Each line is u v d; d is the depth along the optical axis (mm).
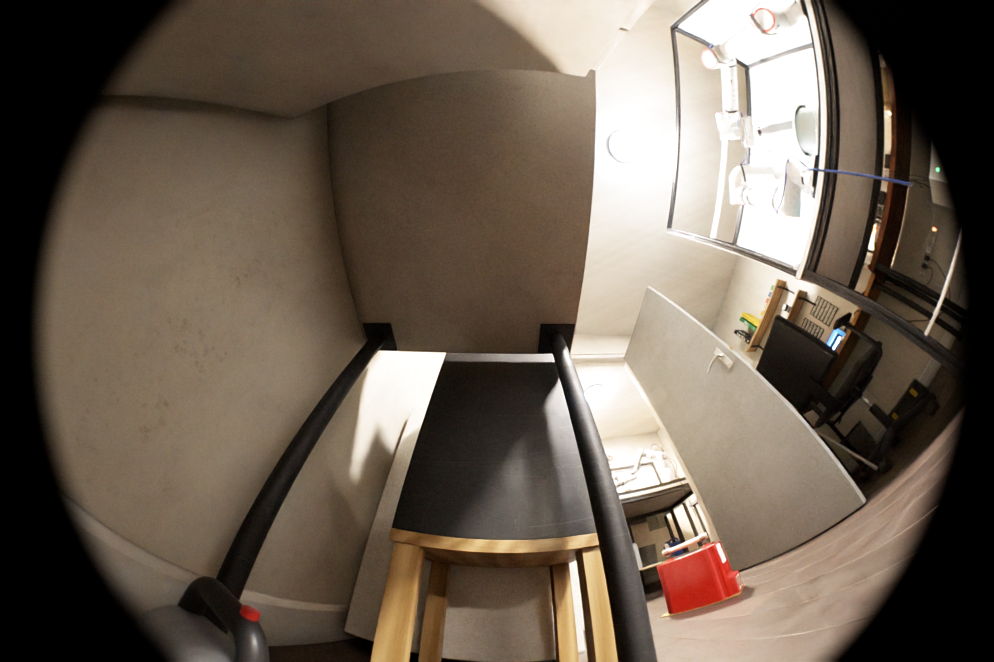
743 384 804
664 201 1778
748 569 396
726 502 718
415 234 470
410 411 952
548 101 324
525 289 535
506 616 306
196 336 154
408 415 927
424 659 173
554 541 255
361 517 483
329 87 174
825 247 380
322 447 402
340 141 348
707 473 919
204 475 130
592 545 242
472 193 428
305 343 383
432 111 335
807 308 1094
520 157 388
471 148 379
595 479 261
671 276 2171
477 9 95
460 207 442
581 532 262
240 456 199
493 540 259
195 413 141
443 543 251
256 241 244
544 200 432
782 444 513
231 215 186
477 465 373
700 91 1099
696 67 956
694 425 1123
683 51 890
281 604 137
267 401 276
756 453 639
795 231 760
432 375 1301
